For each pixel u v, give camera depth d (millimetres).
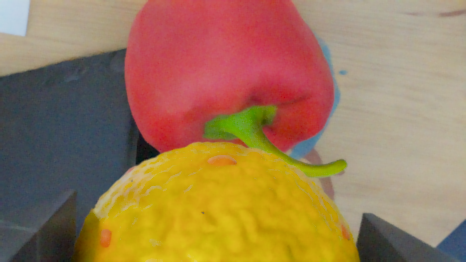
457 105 386
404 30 338
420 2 322
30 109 350
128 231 101
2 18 332
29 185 324
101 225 106
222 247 97
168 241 98
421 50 349
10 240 97
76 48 354
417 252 106
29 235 99
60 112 342
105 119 329
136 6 329
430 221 500
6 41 350
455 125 402
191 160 108
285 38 267
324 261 102
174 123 278
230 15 267
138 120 287
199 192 102
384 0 322
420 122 400
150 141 292
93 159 319
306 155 430
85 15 334
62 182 318
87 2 327
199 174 104
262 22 266
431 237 521
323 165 287
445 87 373
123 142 318
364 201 477
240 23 265
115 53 350
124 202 106
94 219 109
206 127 290
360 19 333
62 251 116
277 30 267
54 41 350
